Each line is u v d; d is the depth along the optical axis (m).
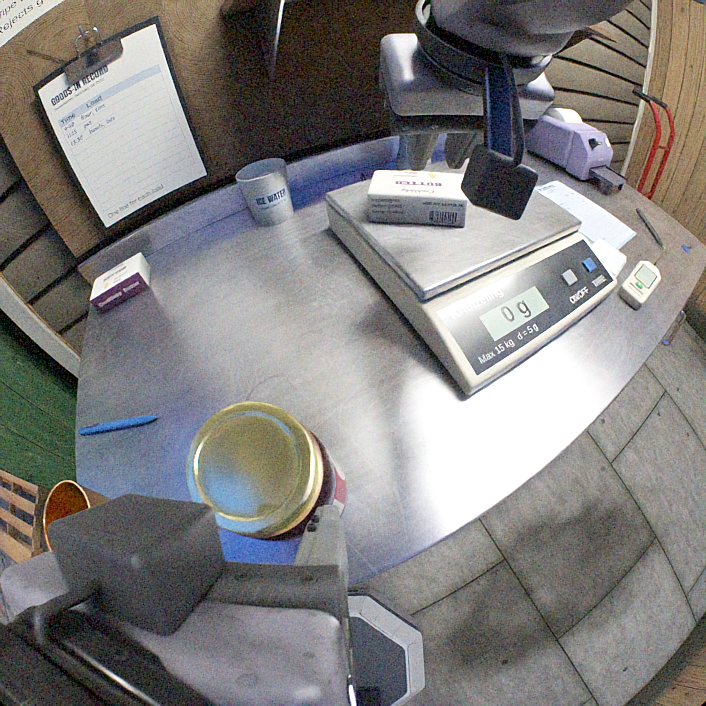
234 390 0.317
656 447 0.895
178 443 0.284
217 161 0.473
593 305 0.306
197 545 0.055
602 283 0.307
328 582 0.062
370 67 0.446
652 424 0.961
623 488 0.846
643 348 0.280
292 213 0.508
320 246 0.444
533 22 0.058
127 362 0.358
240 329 0.367
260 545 0.221
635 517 0.756
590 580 0.669
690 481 0.737
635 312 0.312
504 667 0.542
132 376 0.343
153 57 0.270
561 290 0.300
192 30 0.274
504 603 0.710
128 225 0.493
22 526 0.793
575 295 0.298
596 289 0.303
